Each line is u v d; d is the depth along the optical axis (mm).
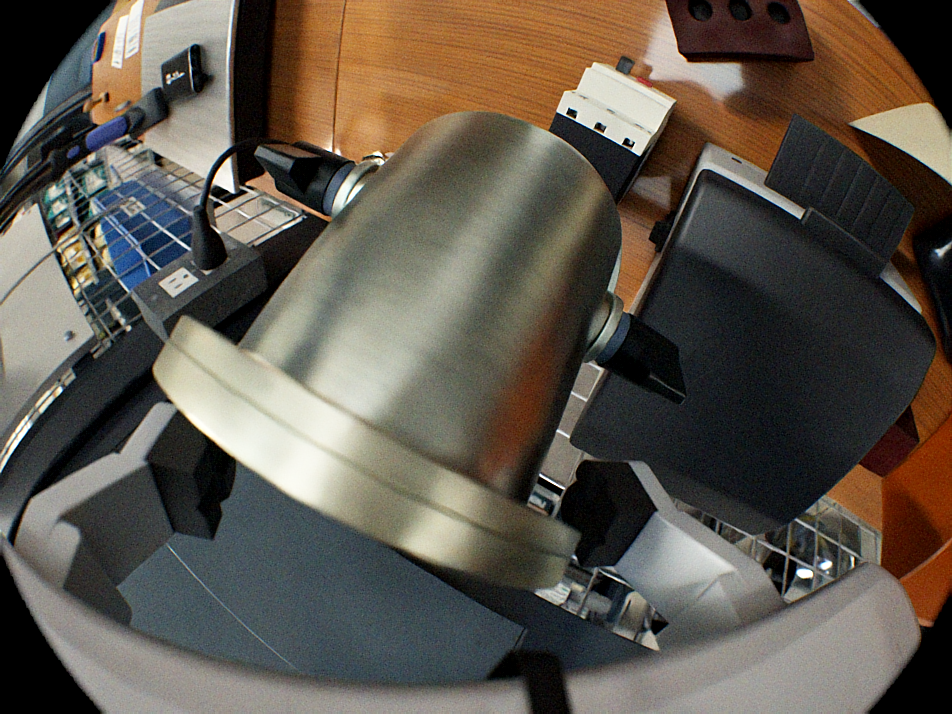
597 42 201
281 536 212
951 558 188
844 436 146
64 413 223
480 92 260
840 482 288
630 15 179
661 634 62
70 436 214
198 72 280
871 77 112
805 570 585
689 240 147
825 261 125
